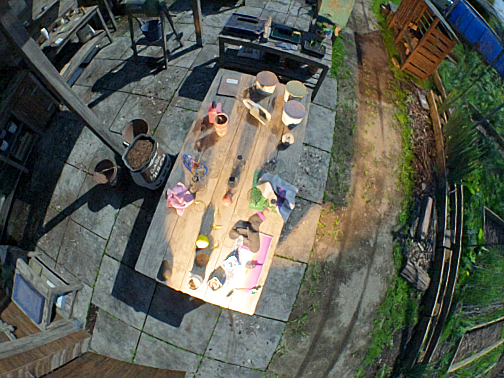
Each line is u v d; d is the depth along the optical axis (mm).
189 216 1295
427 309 1537
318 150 2255
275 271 1900
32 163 2292
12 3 1158
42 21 1858
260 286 1163
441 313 1466
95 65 2780
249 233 1246
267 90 1482
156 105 2468
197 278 1118
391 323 1621
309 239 1980
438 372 1084
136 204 2113
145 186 2064
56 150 2337
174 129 2357
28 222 2040
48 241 1978
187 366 1601
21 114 1858
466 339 1206
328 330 1687
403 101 2482
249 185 1345
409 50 2511
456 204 1926
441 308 1513
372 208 2050
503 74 2637
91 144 2337
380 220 2009
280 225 1268
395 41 2850
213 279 1153
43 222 2046
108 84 2621
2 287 1259
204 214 1297
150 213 2083
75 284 1742
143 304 1807
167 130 2356
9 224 2021
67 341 1313
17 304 1224
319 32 1898
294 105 1382
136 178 1866
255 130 1459
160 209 1309
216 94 1557
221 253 1226
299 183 2150
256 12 3075
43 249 1946
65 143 2366
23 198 2140
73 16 2173
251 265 1187
